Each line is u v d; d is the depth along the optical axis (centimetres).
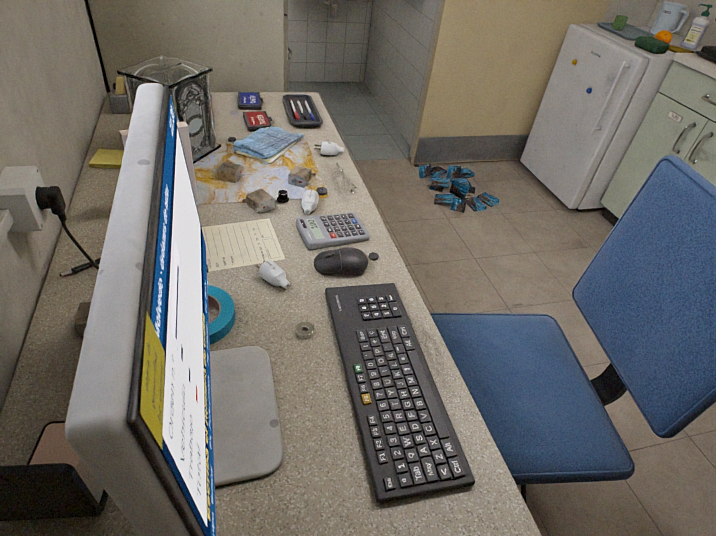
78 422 24.9
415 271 211.7
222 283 89.6
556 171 265.0
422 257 219.9
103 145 124.4
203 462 44.3
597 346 187.6
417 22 278.6
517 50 254.5
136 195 40.9
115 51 146.6
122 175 43.4
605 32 235.7
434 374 78.2
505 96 271.4
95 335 29.2
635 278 102.8
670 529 135.6
